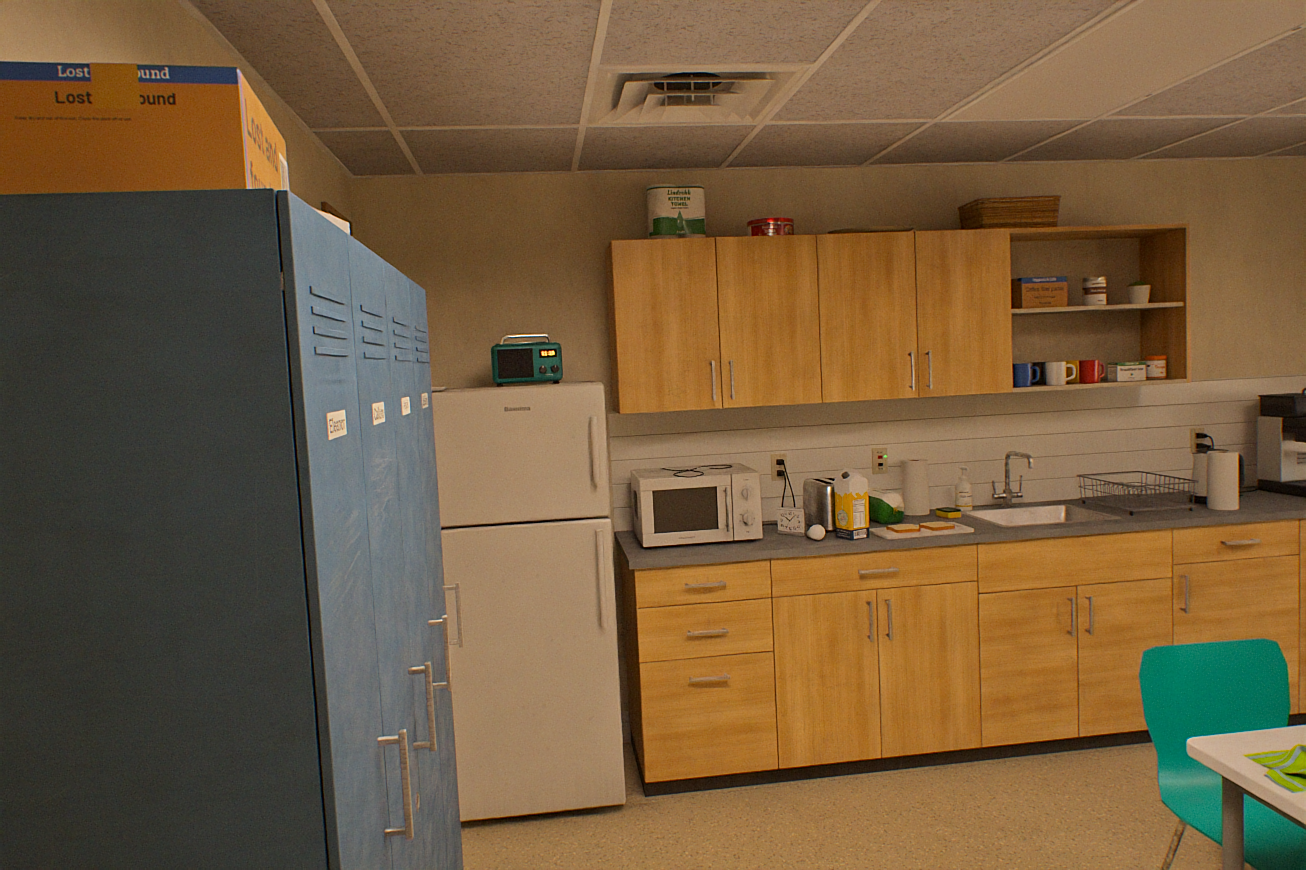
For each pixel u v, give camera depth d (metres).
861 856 3.005
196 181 1.080
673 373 3.610
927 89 2.874
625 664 4.001
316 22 2.100
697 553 3.418
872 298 3.693
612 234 3.869
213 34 2.126
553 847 3.156
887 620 3.508
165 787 0.977
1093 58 2.612
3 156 1.033
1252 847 2.111
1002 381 3.788
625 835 3.213
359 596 1.194
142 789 0.974
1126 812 3.204
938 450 4.114
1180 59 2.659
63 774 0.963
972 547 3.532
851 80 2.742
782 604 3.449
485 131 3.120
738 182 3.923
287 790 0.994
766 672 3.459
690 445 3.967
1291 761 1.860
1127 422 4.223
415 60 2.385
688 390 3.622
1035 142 3.692
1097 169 4.128
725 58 2.486
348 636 1.116
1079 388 3.856
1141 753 3.657
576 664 3.292
